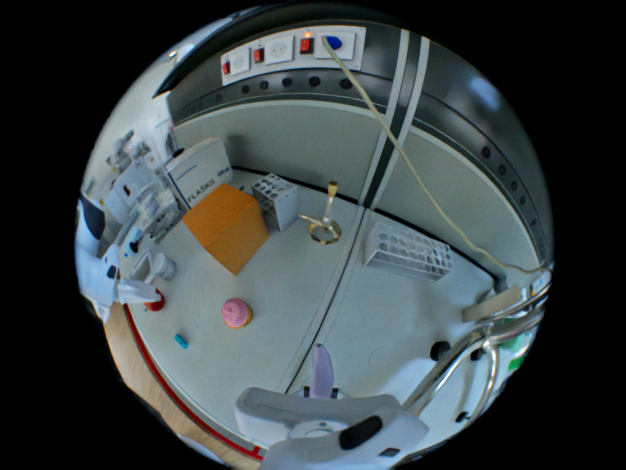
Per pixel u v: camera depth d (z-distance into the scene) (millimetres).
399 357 221
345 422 65
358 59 126
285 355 227
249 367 203
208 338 221
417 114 180
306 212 425
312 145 361
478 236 283
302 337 250
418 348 227
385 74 138
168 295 251
